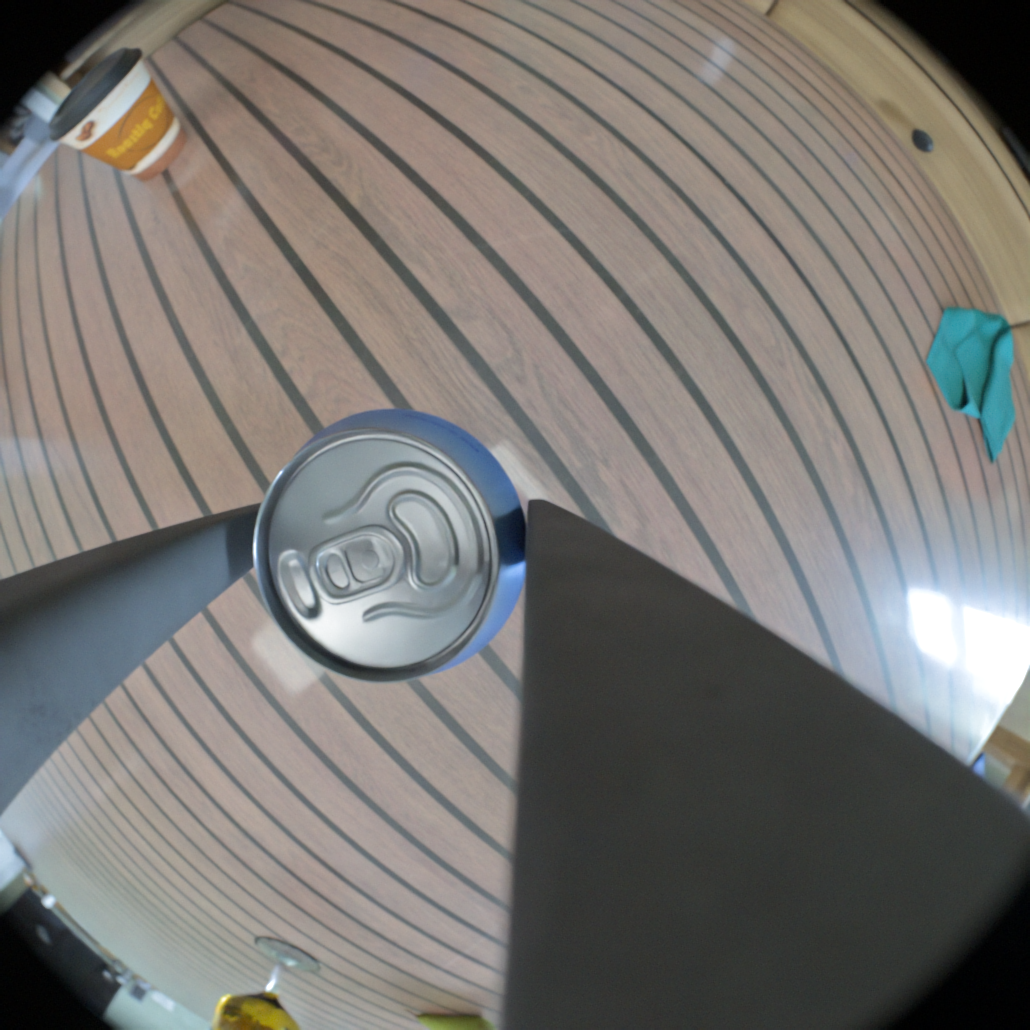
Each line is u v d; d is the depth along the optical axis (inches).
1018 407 8.00
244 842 8.76
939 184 7.94
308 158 7.23
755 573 8.25
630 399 7.91
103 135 4.03
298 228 7.44
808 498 8.13
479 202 7.49
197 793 8.60
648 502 8.08
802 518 8.17
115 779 8.61
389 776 8.52
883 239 7.52
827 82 6.78
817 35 6.26
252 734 8.41
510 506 3.73
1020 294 7.16
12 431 7.54
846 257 7.60
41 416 7.56
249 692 8.31
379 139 7.24
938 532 8.30
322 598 3.37
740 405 7.94
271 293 7.57
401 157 7.32
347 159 7.28
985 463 8.16
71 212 6.84
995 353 7.29
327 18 6.46
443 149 7.32
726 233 7.58
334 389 7.80
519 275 7.66
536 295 7.70
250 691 8.31
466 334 7.75
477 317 7.73
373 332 7.71
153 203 7.12
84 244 7.08
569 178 7.45
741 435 7.99
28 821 9.19
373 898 8.95
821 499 8.14
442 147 7.31
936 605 8.51
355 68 6.90
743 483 8.08
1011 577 8.60
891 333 7.79
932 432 8.05
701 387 7.90
